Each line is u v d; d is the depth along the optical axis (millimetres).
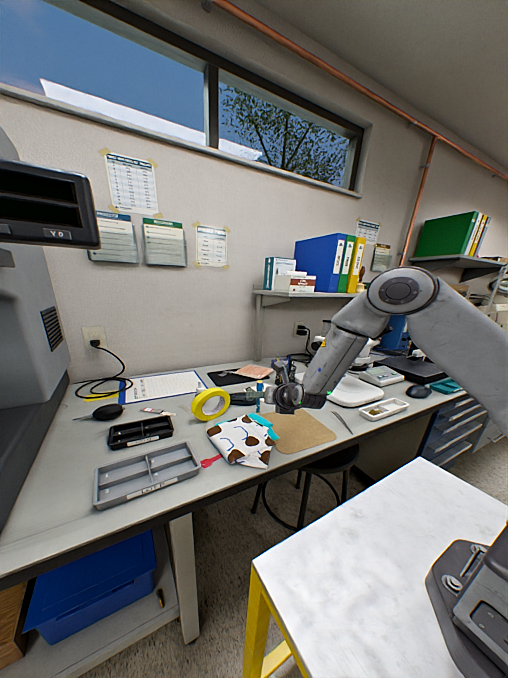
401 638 316
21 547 359
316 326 1475
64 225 338
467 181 1666
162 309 1014
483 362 245
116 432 633
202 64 846
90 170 762
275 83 955
